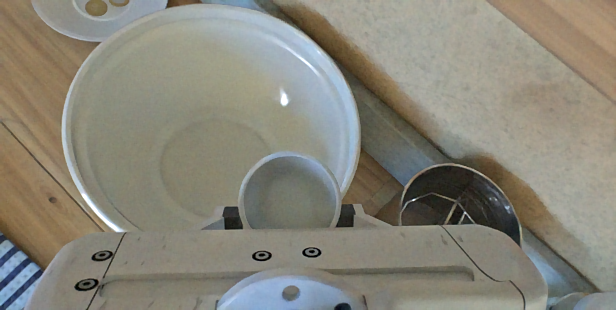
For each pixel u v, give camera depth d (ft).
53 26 1.692
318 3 1.571
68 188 1.527
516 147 1.377
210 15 1.515
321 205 0.940
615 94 0.307
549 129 1.259
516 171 1.436
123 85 1.478
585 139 1.204
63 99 1.652
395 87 1.572
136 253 0.651
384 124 1.627
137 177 1.491
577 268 1.520
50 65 1.697
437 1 1.247
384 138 1.679
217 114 1.706
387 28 1.430
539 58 1.150
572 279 1.500
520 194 1.486
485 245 0.676
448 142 1.563
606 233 1.349
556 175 1.341
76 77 1.283
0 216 1.450
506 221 1.402
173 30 1.493
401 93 1.570
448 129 1.524
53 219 1.479
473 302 0.514
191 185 1.588
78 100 1.295
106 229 1.499
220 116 1.710
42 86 1.656
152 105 1.582
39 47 1.717
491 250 0.660
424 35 1.349
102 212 1.145
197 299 0.553
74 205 1.510
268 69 1.652
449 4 1.228
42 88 1.653
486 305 0.515
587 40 0.298
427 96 1.495
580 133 1.203
